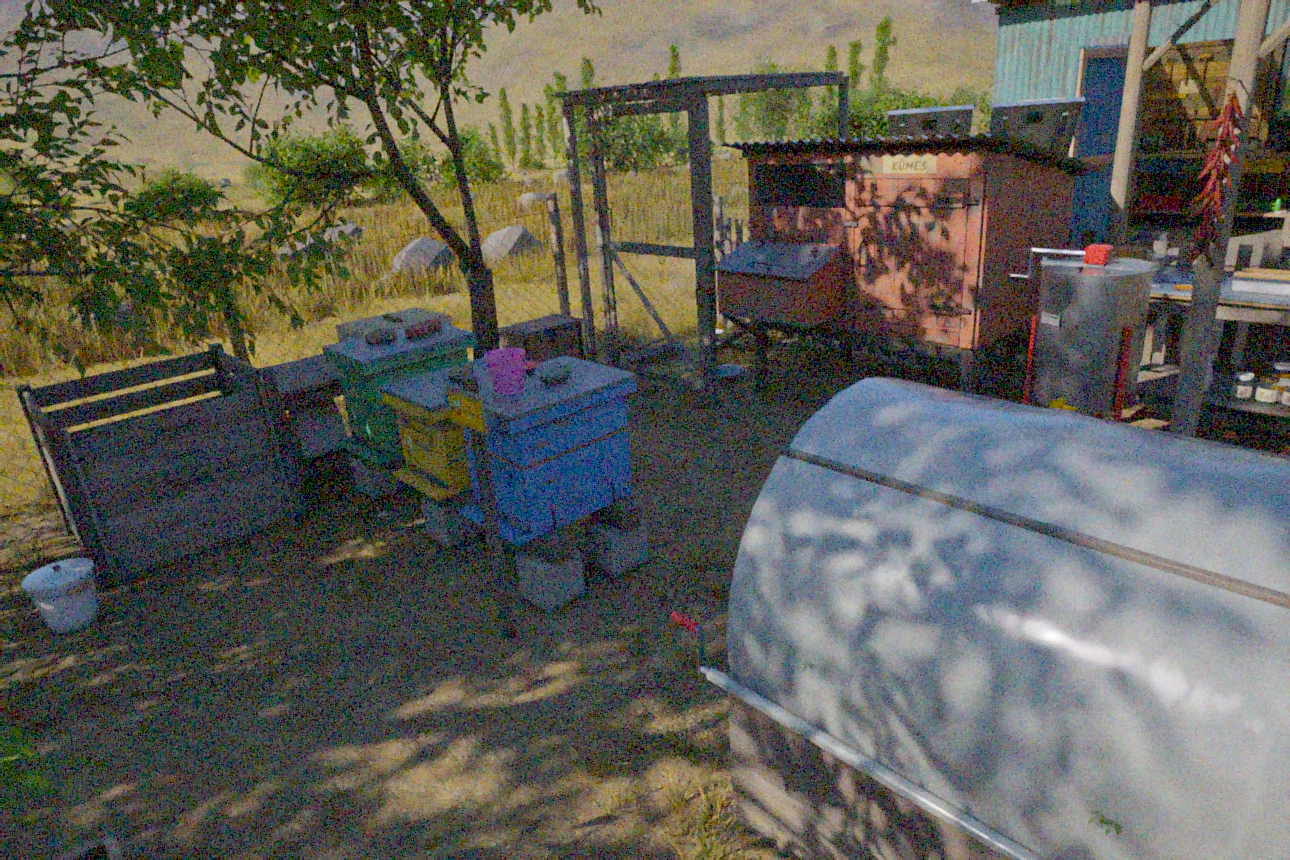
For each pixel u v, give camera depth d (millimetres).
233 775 2457
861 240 4503
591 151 5428
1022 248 4312
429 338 4017
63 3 2563
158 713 2754
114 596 3509
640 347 6591
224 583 3546
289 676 2894
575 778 2347
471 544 3717
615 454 3273
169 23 3245
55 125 3396
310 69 3347
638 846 2113
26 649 3175
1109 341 3477
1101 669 2024
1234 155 2773
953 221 4084
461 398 2699
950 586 2421
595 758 2318
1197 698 1908
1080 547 3318
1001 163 3958
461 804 2287
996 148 3865
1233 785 1672
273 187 23933
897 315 4472
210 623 3255
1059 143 6870
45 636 3252
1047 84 8762
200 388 4388
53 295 10668
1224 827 1574
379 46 4822
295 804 2331
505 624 2995
